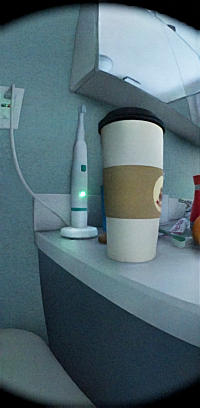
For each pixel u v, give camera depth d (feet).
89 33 1.087
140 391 0.399
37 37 1.129
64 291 0.908
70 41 1.327
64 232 1.016
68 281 0.857
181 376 0.291
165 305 0.353
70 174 1.432
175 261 0.596
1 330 0.986
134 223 0.600
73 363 0.891
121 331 0.521
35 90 1.214
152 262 0.605
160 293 0.380
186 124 1.894
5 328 1.125
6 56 1.017
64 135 1.386
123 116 0.564
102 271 0.564
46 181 1.326
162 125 0.597
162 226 1.533
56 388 0.550
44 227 1.269
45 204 1.168
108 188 0.642
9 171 1.169
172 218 2.121
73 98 1.407
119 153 0.596
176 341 0.340
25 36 1.061
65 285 0.892
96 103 1.539
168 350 0.353
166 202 1.609
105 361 0.593
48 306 1.184
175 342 0.341
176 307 0.327
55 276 1.008
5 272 1.162
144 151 0.577
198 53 3.542
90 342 0.695
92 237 1.075
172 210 2.115
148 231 0.608
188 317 0.297
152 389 0.358
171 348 0.347
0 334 0.932
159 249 0.776
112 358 0.554
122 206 0.605
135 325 0.470
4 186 1.155
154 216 0.611
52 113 1.315
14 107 1.125
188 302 0.315
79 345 0.795
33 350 0.844
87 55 1.110
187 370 0.283
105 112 1.598
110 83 1.246
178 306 0.324
